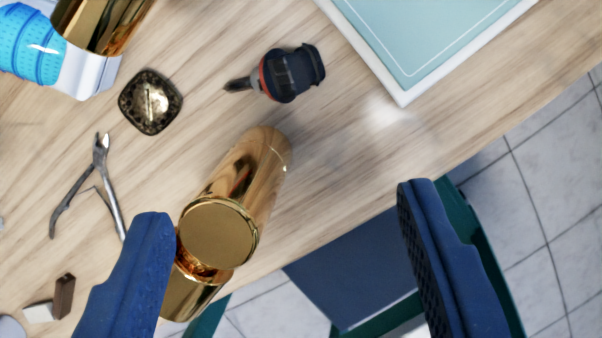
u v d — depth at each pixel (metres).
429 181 0.122
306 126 0.270
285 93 0.234
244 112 0.280
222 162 0.230
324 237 0.295
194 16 0.265
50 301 0.417
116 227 0.344
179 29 0.272
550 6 0.182
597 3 0.164
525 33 0.197
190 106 0.290
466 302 0.081
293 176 0.286
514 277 1.012
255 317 1.353
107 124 0.316
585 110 0.774
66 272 0.391
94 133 0.322
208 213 0.187
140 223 0.141
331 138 0.268
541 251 0.954
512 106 0.217
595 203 0.838
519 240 0.971
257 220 0.187
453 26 0.202
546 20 0.187
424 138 0.247
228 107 0.282
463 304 0.081
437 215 0.108
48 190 0.359
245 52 0.264
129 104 0.299
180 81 0.286
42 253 0.392
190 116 0.293
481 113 0.227
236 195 0.188
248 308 1.347
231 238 0.188
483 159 0.939
